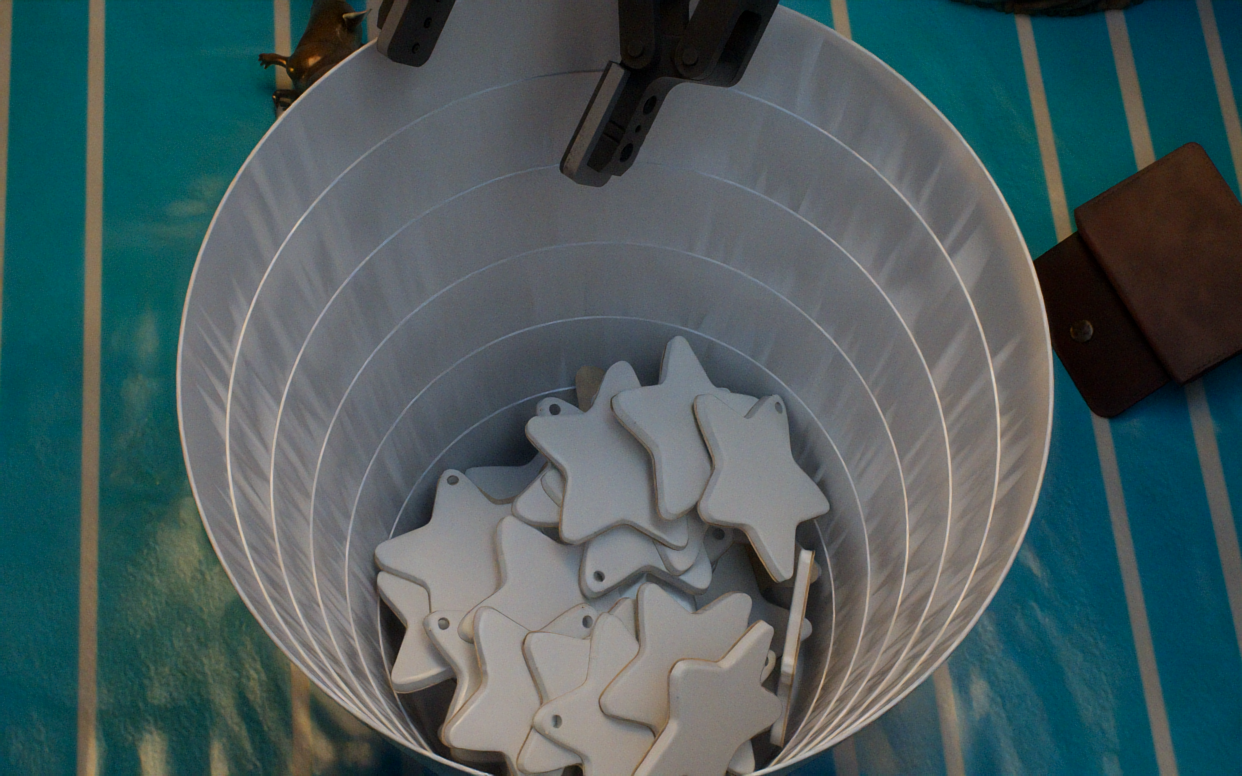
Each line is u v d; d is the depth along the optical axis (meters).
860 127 0.751
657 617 0.833
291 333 0.766
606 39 0.760
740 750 0.857
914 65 1.057
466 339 0.873
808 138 0.771
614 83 0.652
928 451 0.785
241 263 0.718
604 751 0.826
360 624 0.848
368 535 0.872
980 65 1.057
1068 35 1.066
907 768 0.913
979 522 0.716
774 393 0.887
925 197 0.744
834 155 0.769
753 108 0.774
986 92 1.051
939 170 0.730
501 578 0.854
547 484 0.856
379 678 0.848
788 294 0.840
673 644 0.837
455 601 0.860
